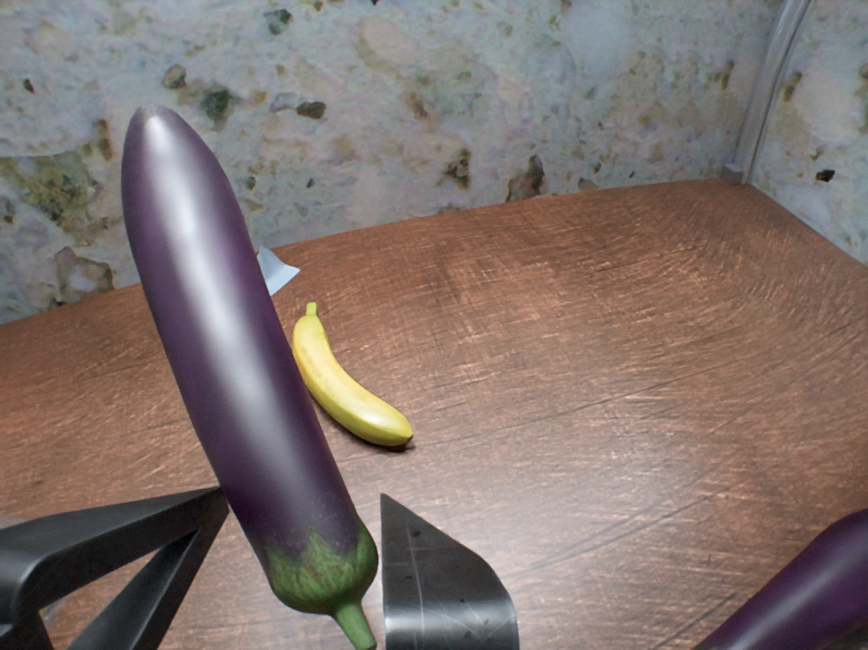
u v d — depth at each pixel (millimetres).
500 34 458
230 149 459
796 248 537
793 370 382
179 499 114
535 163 583
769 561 258
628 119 573
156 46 361
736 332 424
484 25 447
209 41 377
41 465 329
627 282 484
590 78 520
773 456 319
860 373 372
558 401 376
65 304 498
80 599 251
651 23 483
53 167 393
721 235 554
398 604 64
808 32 501
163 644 236
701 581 257
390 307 466
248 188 495
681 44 510
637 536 288
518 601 263
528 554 286
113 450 345
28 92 343
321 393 357
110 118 388
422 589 69
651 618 245
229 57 395
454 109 506
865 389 357
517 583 272
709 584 254
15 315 478
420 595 67
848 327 421
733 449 329
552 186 614
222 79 407
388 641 59
